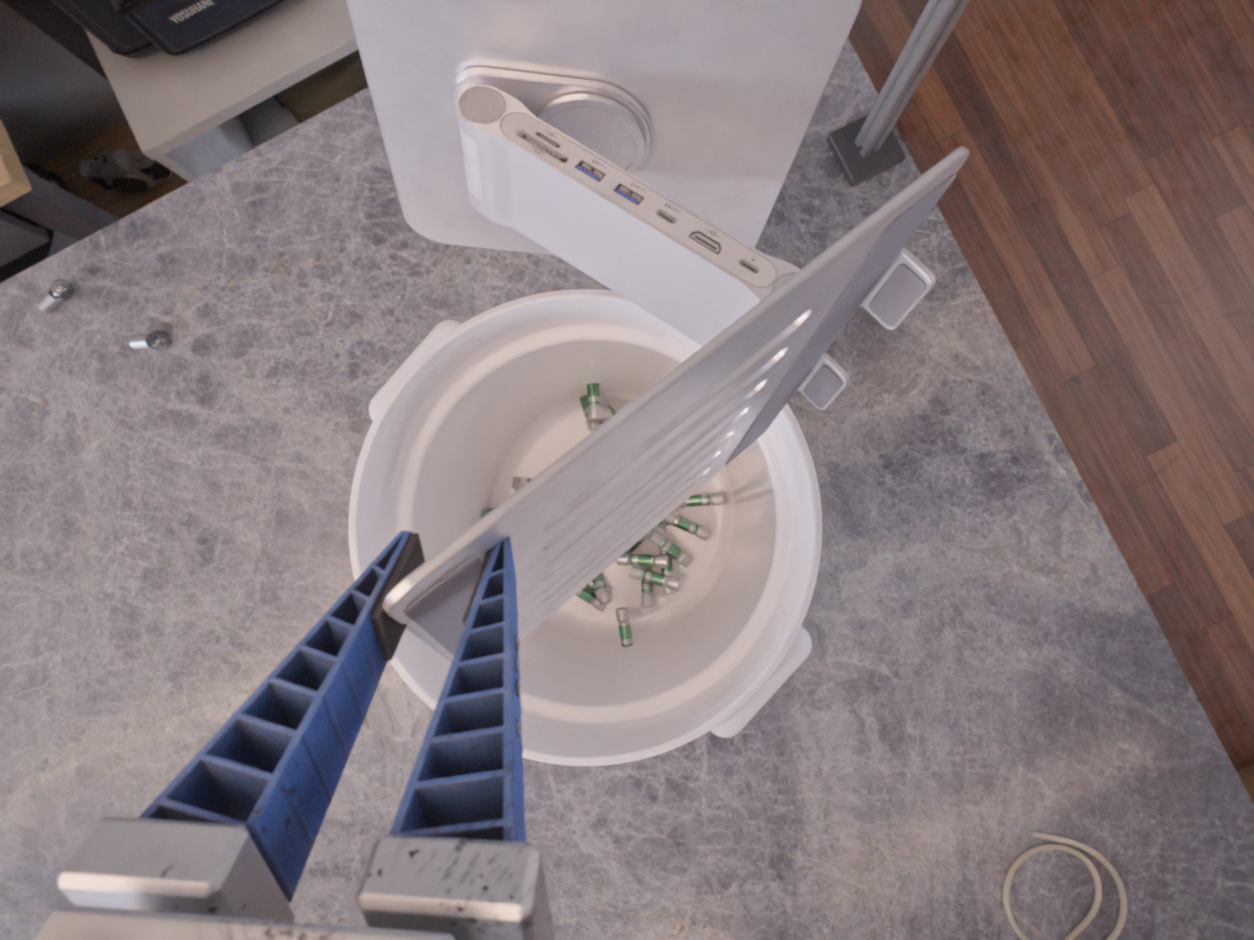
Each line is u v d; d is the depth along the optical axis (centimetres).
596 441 18.5
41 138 147.6
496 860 11.7
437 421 57.7
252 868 12.5
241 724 14.8
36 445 84.7
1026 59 153.6
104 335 84.5
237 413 83.0
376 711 80.7
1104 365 150.5
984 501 76.5
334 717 15.6
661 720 53.3
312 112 134.9
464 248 81.6
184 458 83.3
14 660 84.1
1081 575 75.5
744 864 77.2
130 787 82.6
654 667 63.8
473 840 12.1
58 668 83.7
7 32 124.7
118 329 84.4
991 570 76.2
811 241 78.7
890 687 76.6
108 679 83.2
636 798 78.3
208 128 109.5
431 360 50.7
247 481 82.6
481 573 18.5
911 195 21.9
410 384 50.9
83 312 84.8
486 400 62.6
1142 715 74.7
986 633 76.1
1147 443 149.4
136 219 84.6
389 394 50.3
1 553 84.6
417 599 17.9
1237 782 73.8
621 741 51.0
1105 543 75.5
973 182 153.6
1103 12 152.7
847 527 77.5
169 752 82.4
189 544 82.9
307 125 83.4
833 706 77.0
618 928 78.0
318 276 82.7
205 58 107.8
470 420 63.0
